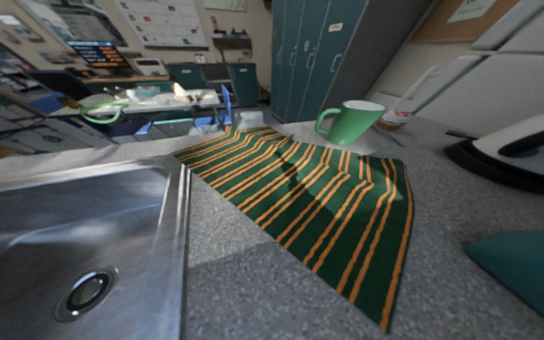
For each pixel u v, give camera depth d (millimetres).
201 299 101
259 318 94
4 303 198
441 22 689
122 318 188
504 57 265
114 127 1200
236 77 2238
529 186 178
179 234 133
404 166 213
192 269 115
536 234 117
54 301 200
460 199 173
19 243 259
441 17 684
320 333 89
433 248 129
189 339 87
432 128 336
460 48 670
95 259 241
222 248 127
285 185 186
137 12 1563
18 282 216
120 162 217
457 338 88
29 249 252
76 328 181
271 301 101
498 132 204
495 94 287
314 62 1059
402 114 293
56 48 1636
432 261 121
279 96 1859
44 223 265
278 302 100
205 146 260
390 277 111
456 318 95
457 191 183
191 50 1992
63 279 220
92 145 1677
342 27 772
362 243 131
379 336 89
